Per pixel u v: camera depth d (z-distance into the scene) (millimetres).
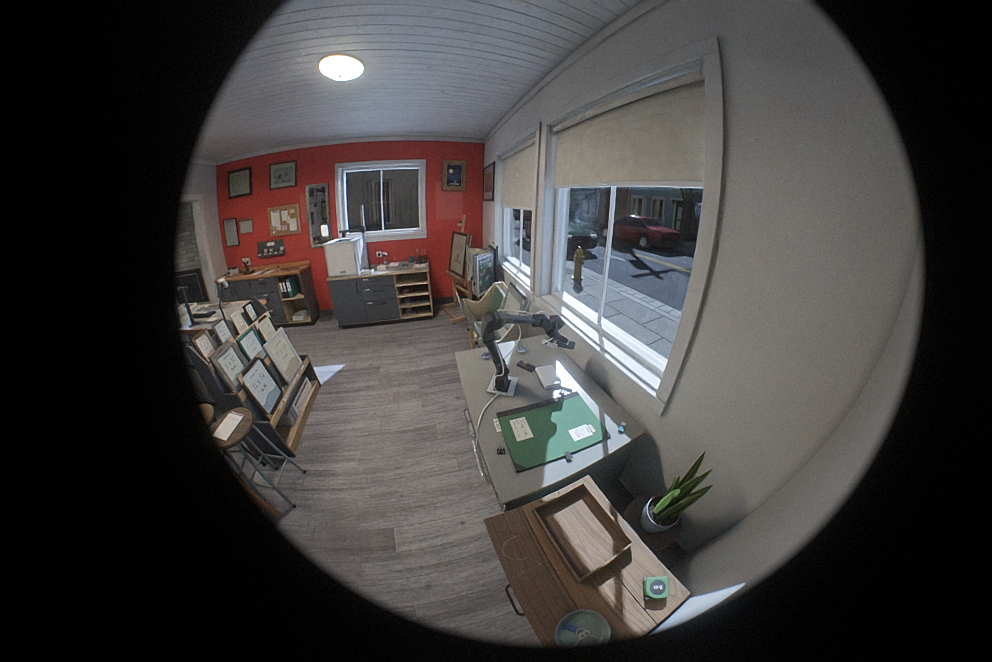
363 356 2151
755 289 541
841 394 279
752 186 515
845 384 275
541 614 207
